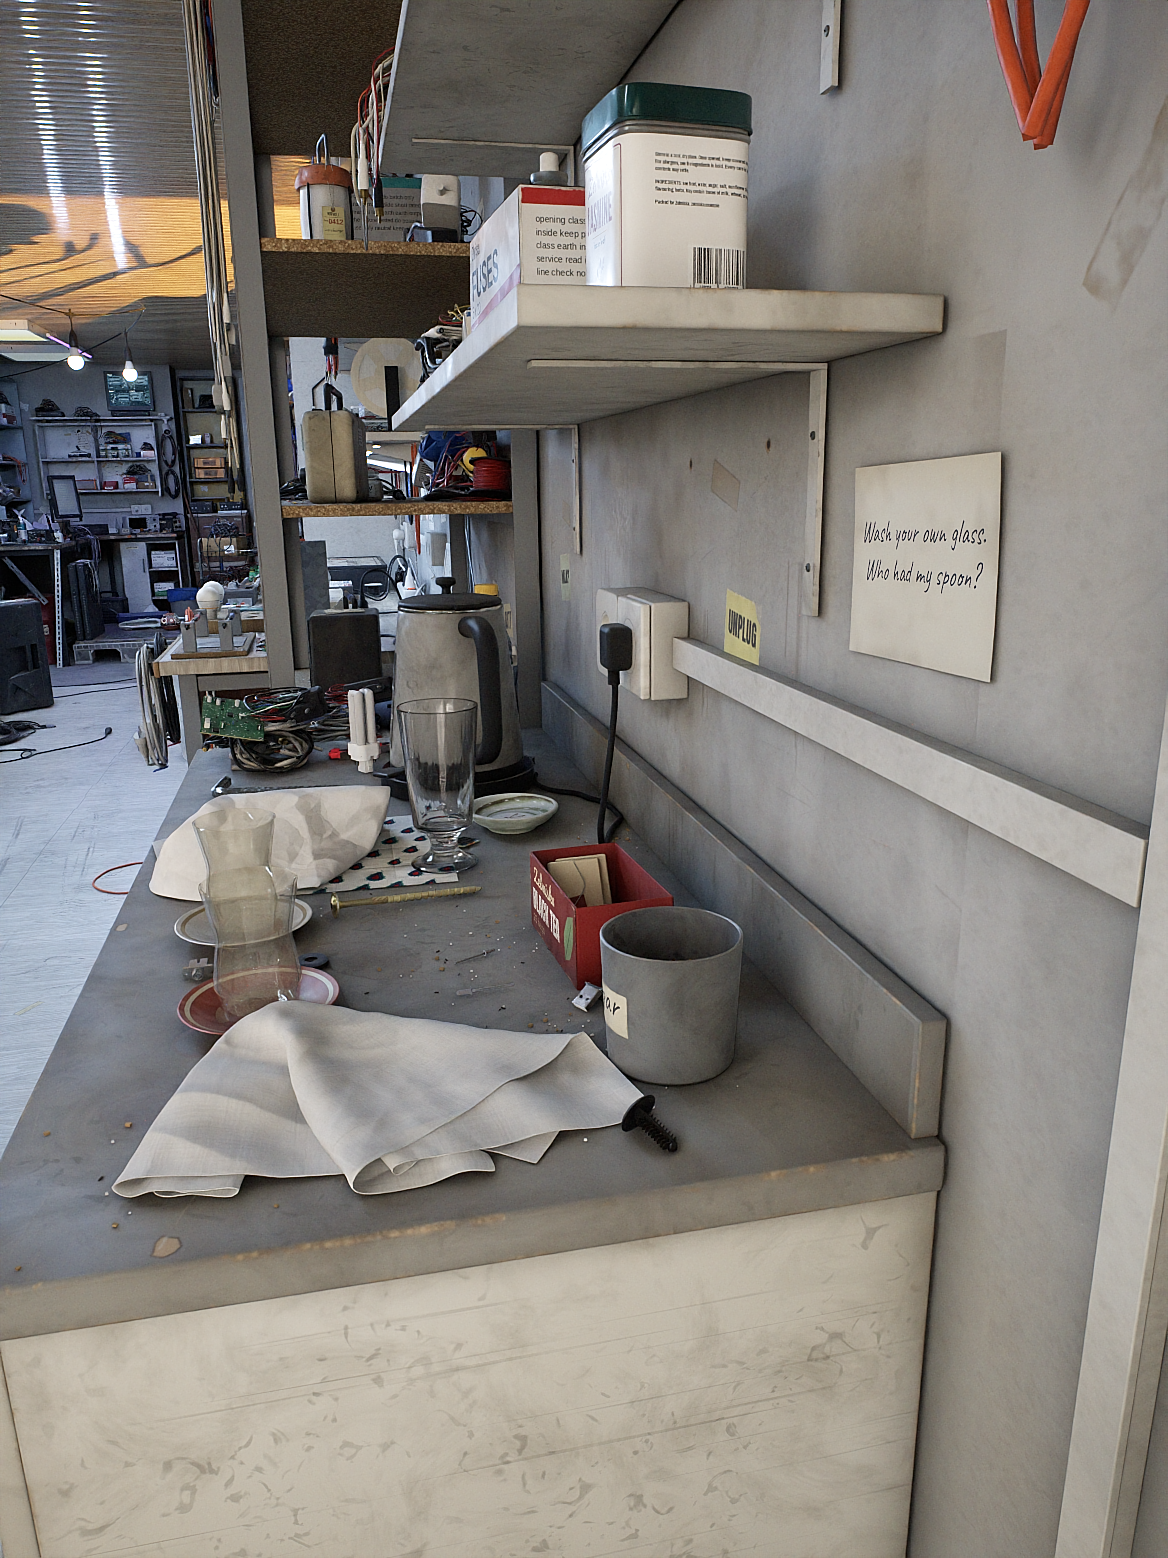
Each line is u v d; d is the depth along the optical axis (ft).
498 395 2.875
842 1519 2.132
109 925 10.753
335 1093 2.013
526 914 3.006
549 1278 1.840
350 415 5.418
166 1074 2.208
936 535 1.838
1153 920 1.331
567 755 4.723
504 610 6.579
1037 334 1.553
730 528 2.801
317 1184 1.852
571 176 4.090
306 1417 1.804
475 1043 2.205
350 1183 1.809
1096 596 1.474
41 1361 1.675
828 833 2.358
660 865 3.375
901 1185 1.929
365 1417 1.829
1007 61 1.296
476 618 3.858
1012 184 1.582
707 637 3.036
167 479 33.000
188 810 4.026
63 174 12.702
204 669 8.056
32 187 13.223
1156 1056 1.342
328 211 5.730
